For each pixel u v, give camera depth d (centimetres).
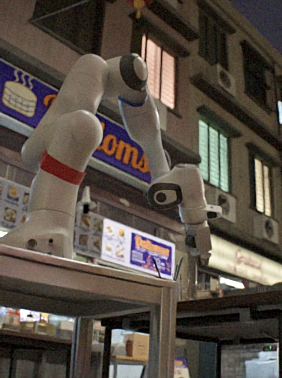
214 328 167.4
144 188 817.4
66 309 123.9
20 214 615.6
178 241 871.2
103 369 151.0
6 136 642.4
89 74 124.5
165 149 857.6
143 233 784.3
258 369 654.7
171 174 149.5
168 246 824.7
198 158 923.6
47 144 112.5
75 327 126.4
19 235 99.8
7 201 605.0
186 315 139.1
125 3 918.8
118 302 112.6
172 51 1008.2
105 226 724.7
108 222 731.3
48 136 112.6
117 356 431.1
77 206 710.8
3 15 682.3
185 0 1102.8
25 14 715.8
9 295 116.0
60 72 701.0
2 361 361.7
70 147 109.1
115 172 763.3
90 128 109.2
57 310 122.3
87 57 128.5
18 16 704.2
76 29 821.3
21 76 652.5
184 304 129.7
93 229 705.2
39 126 120.1
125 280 96.3
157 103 868.0
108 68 134.7
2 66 631.0
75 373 120.2
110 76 134.4
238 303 118.2
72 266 89.2
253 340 188.5
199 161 924.4
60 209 107.2
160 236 836.8
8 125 638.7
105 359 152.0
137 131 145.6
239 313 124.5
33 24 721.4
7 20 686.2
